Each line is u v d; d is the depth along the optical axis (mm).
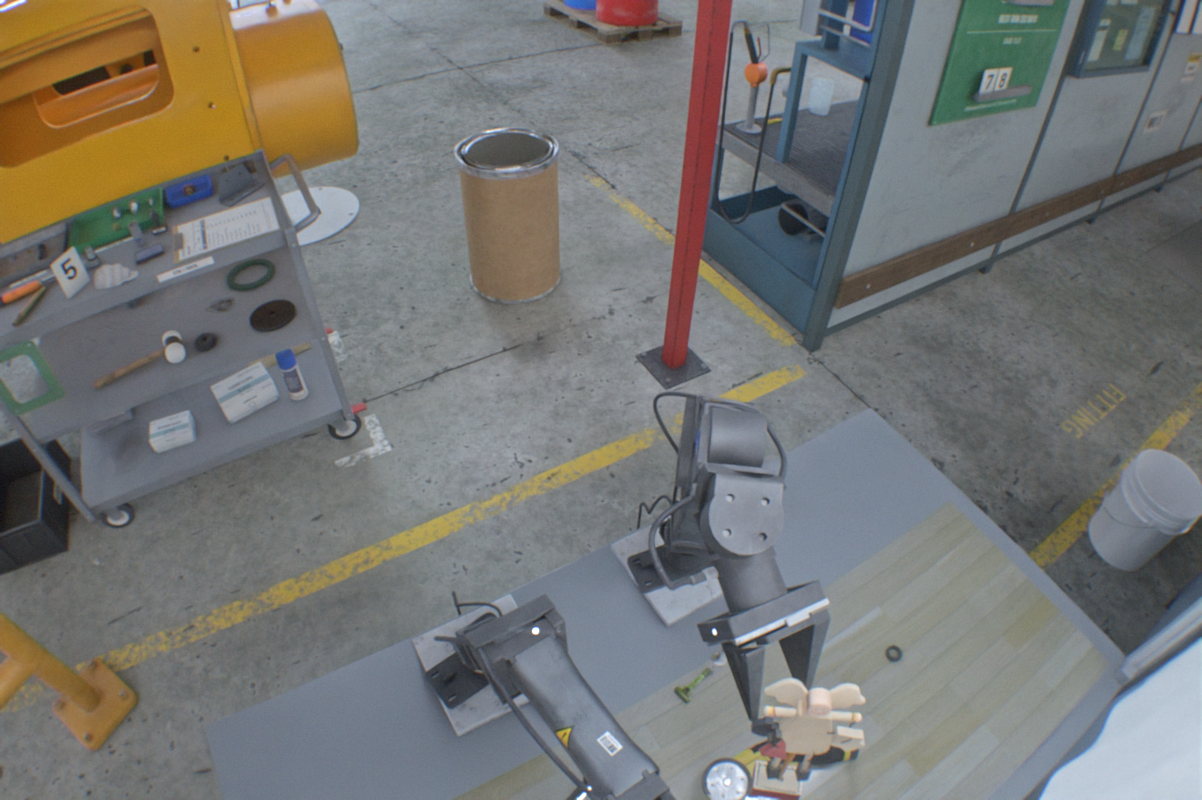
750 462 620
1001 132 2528
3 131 2244
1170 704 714
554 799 930
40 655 1453
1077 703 997
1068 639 1082
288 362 2219
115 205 1951
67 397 1857
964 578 1185
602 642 1115
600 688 1059
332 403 2333
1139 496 1903
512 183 2617
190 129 2194
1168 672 861
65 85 3316
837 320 2787
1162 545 1927
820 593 594
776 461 1389
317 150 2547
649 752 982
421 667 1076
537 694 630
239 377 2292
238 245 1747
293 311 2123
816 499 1322
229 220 1886
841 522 1283
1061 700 1002
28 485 2258
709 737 998
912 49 1949
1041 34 2205
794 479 1357
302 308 2149
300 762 951
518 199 2674
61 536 2067
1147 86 3036
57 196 2052
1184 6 2627
